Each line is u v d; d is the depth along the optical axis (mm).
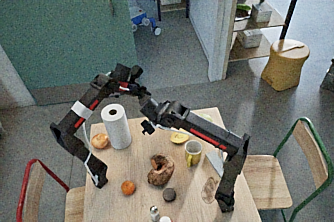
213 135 763
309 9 3754
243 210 1068
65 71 2380
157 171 1147
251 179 1465
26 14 1958
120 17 2069
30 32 2065
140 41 3433
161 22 3764
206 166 1224
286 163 2024
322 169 1139
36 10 1946
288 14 2448
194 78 2823
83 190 1485
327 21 3486
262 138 2206
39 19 1998
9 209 1906
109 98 2686
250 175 1483
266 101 2510
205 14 2889
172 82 2800
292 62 2339
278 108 2436
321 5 3816
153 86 2774
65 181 2039
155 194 1143
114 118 1171
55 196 1955
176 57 3123
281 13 3724
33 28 2044
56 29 2074
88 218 1087
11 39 2088
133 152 1308
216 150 1284
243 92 2619
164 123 815
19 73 2332
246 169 1512
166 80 2830
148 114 838
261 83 2697
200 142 1324
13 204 1932
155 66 3023
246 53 2820
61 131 845
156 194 1142
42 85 2463
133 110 2541
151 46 3330
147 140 1355
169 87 2747
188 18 3797
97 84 927
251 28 2500
